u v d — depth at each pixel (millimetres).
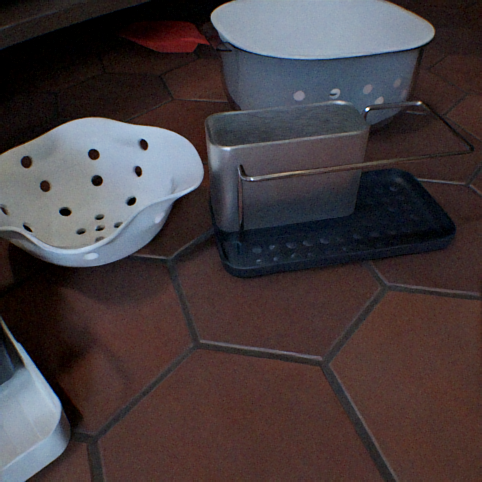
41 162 422
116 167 445
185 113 613
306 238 410
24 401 295
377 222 424
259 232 405
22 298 370
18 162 405
